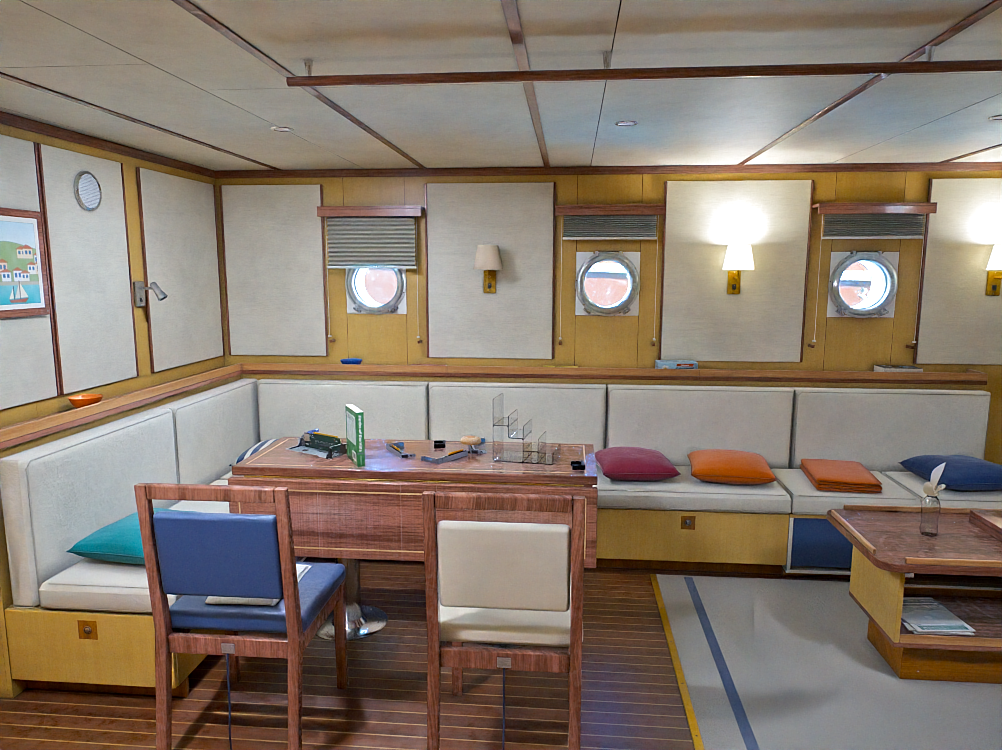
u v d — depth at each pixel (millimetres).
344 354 4336
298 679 2111
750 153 3585
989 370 4010
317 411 4091
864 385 3909
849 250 3981
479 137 3163
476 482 2660
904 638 2552
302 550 2728
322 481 2680
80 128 2975
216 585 2087
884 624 2636
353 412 2734
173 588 2103
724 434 3900
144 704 2486
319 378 4186
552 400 3959
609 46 1873
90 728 2356
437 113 2679
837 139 3198
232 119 2792
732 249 3893
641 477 3561
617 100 2469
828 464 3691
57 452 2559
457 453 2865
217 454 3712
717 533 3496
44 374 2879
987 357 3989
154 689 2536
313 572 2455
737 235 4012
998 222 3878
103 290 3234
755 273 4034
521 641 2086
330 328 4320
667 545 3528
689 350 4133
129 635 2440
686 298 4090
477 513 2641
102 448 2797
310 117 2753
